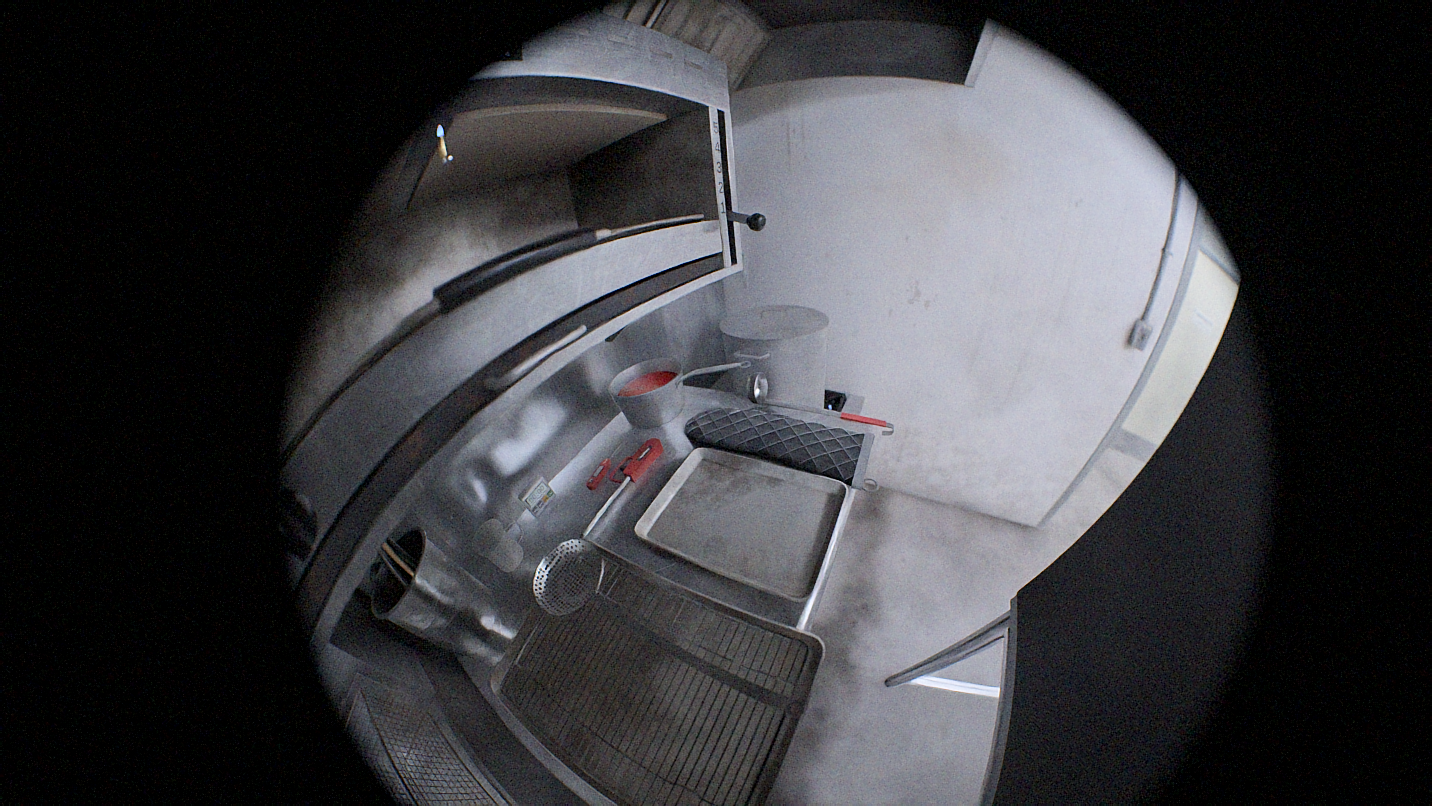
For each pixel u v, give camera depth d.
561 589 0.417
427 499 0.380
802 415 0.740
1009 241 0.677
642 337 0.893
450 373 0.164
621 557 0.463
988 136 0.447
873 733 0.896
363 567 0.098
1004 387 1.054
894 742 0.859
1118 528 0.202
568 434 0.733
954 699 0.938
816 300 1.135
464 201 0.234
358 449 0.093
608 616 0.395
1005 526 1.483
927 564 1.381
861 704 0.981
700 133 0.312
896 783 0.743
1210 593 0.069
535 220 0.396
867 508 1.634
